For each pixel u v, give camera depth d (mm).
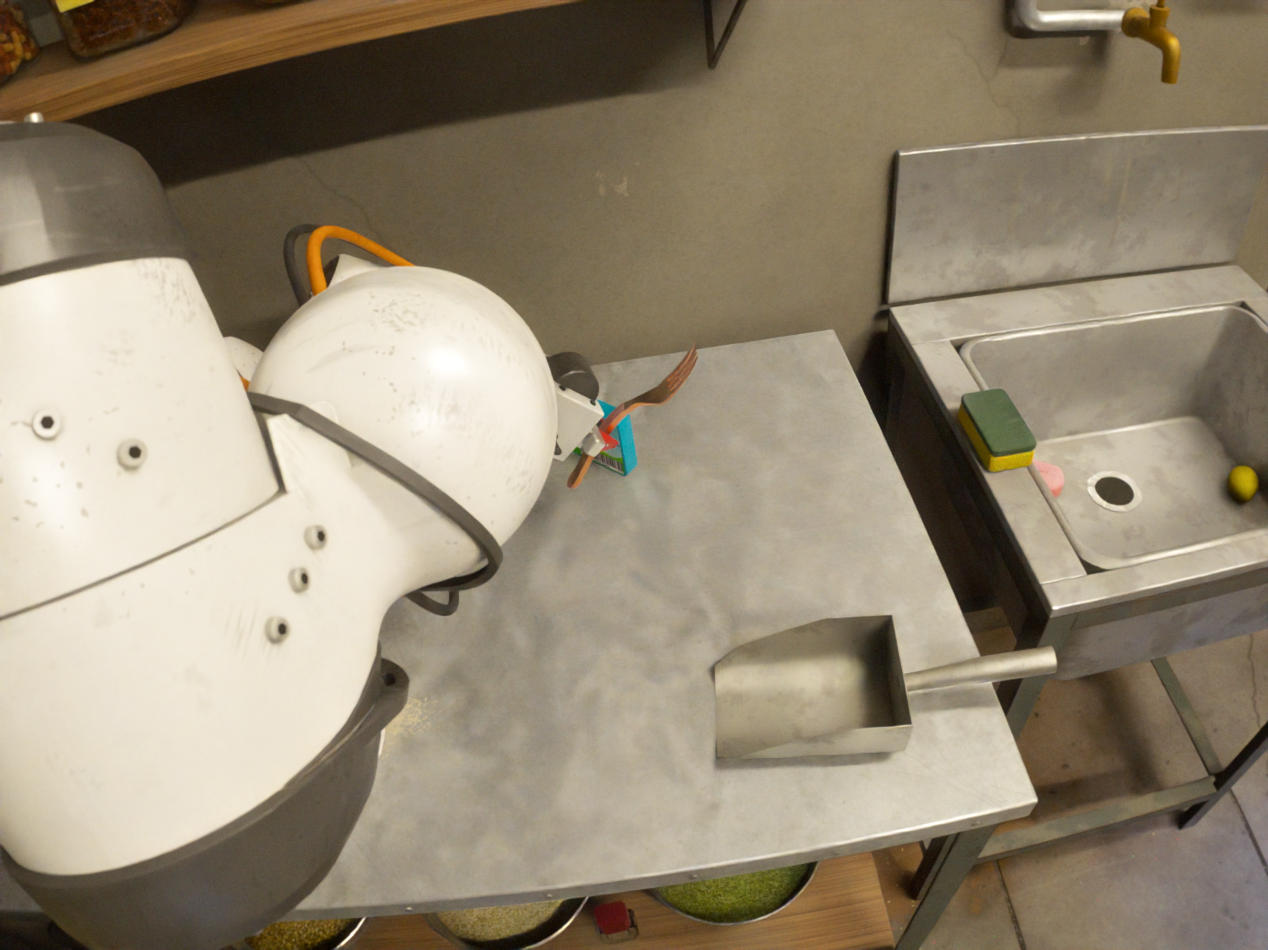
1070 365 993
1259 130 881
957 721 651
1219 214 964
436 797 659
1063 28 781
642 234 944
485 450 234
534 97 823
